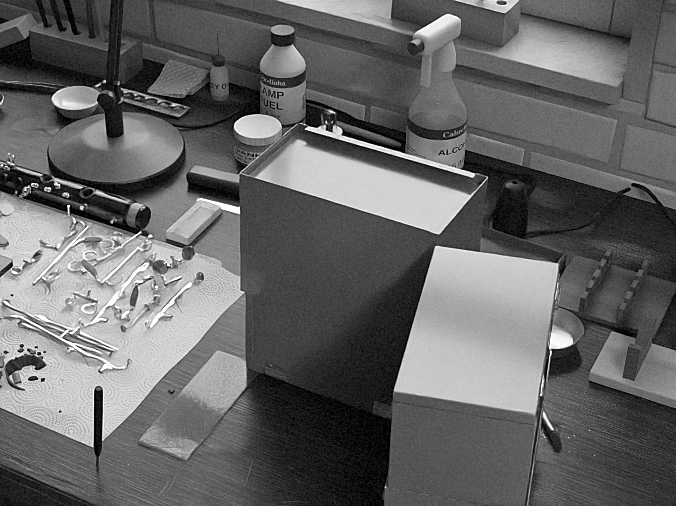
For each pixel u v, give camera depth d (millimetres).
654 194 1636
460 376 1015
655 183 1630
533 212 1606
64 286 1463
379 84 1748
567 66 1598
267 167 1261
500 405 990
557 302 1104
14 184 1595
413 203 1218
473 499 1045
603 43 1648
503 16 1611
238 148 1668
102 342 1383
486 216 1592
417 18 1675
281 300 1288
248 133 1657
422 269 1188
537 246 1529
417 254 1182
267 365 1345
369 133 1729
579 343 1410
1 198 1598
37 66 1875
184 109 1777
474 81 1677
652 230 1581
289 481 1241
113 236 1529
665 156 1602
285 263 1261
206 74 1831
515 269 1126
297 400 1330
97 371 1351
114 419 1302
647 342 1357
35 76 1852
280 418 1309
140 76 1858
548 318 1074
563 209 1613
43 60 1883
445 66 1564
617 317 1424
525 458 1009
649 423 1313
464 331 1058
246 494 1227
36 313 1424
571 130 1646
